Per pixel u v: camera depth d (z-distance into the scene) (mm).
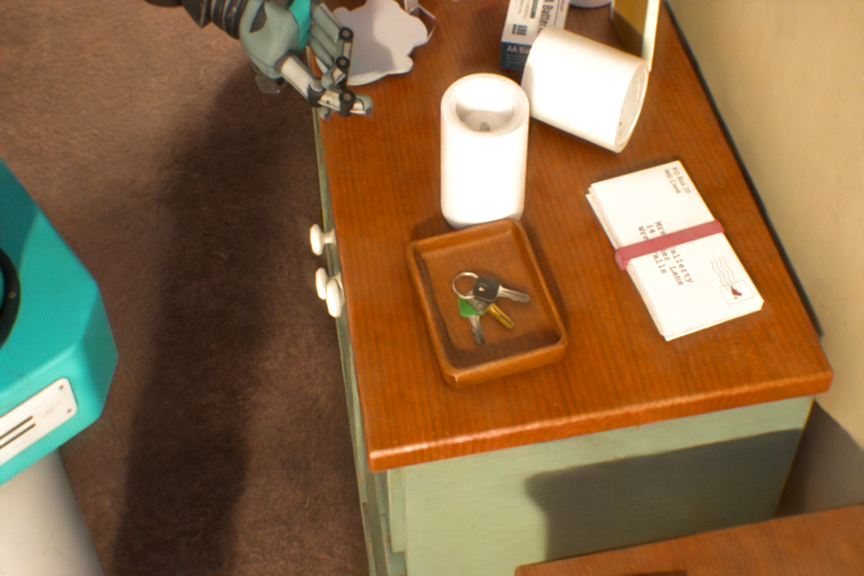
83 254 2176
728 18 1141
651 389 928
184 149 2354
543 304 972
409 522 990
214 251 2177
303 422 1933
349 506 1832
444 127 982
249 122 2403
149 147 2358
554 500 1009
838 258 968
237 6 1033
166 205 2255
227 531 1807
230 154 2343
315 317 2074
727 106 1169
